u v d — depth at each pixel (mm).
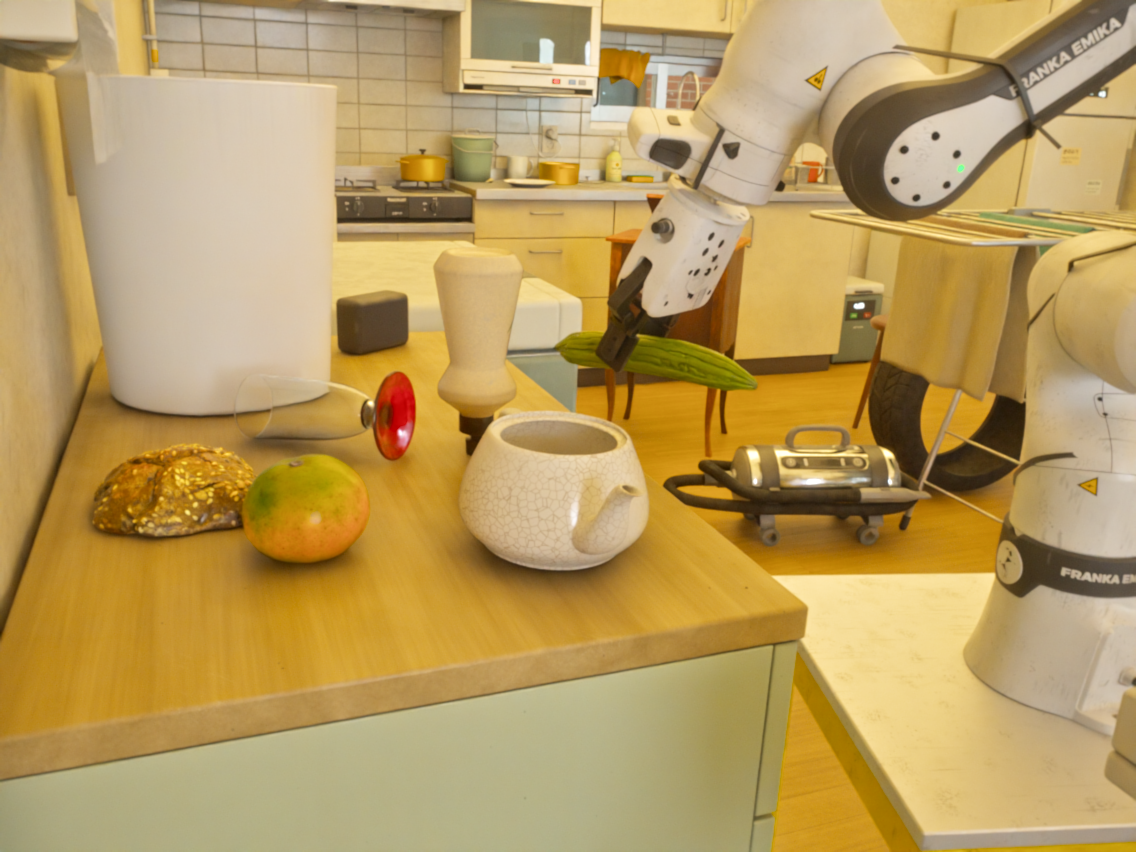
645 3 3983
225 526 668
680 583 619
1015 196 4555
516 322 1392
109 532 659
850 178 691
